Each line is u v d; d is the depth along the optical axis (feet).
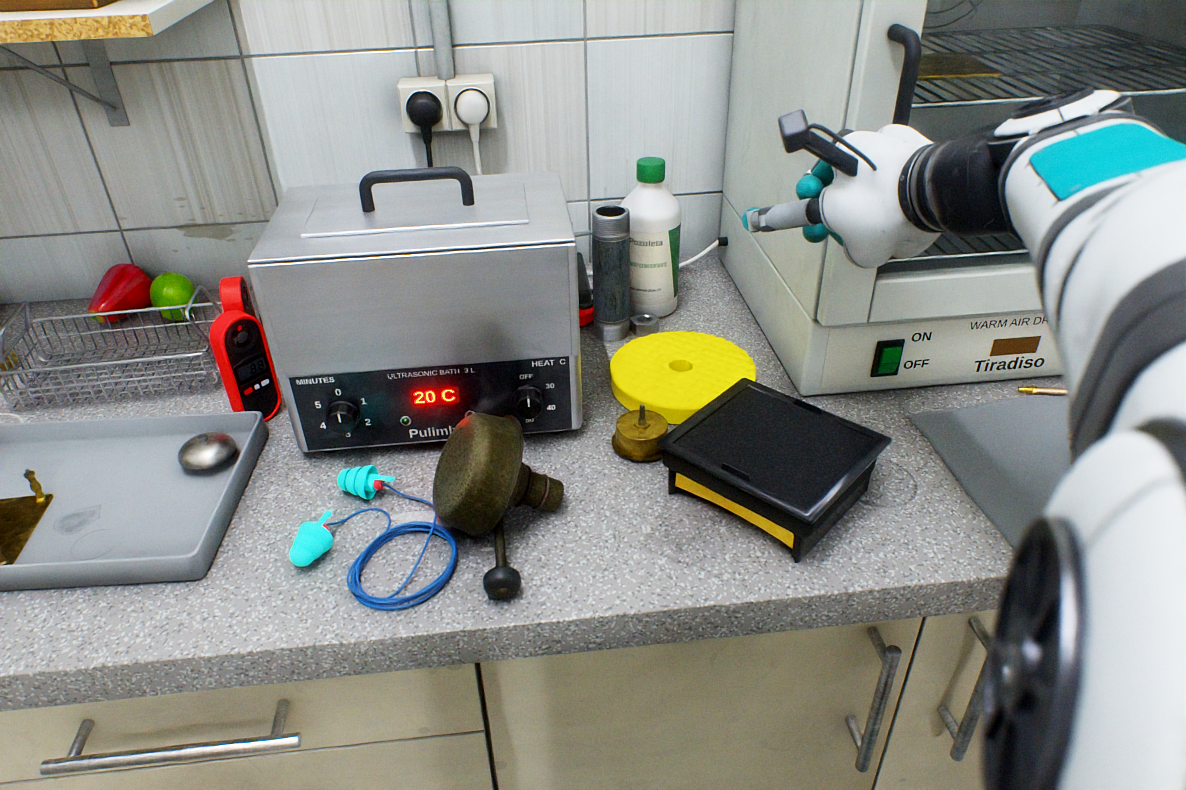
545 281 2.306
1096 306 0.722
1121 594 0.400
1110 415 0.634
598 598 2.079
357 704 2.325
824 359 2.706
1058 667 0.418
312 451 2.553
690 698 2.468
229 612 2.074
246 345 2.614
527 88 3.284
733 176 3.380
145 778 2.411
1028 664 0.474
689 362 2.865
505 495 2.105
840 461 2.221
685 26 3.216
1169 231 0.665
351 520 2.346
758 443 2.297
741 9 3.090
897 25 2.064
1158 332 0.599
